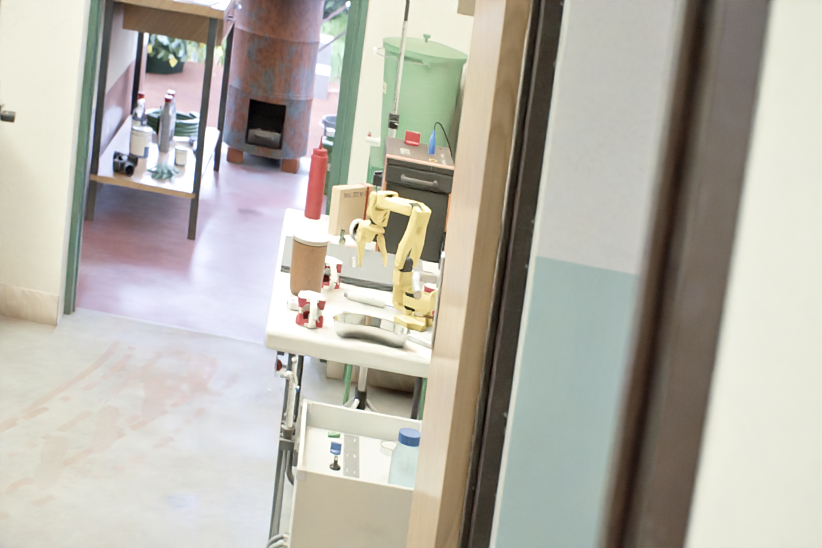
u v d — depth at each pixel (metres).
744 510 0.930
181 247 7.597
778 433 0.922
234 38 9.351
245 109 9.292
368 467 3.830
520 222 2.421
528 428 2.441
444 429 2.731
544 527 2.472
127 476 5.115
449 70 5.793
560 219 2.381
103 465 5.155
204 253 7.578
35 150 6.144
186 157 8.128
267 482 5.291
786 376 0.916
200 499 5.067
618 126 2.357
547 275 2.396
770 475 0.927
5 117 5.850
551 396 2.432
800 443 0.924
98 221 7.735
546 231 2.384
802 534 0.935
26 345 6.010
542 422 2.440
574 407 2.437
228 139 9.401
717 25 0.879
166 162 8.026
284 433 3.813
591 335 2.416
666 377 0.914
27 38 6.061
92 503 4.882
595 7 2.323
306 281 4.294
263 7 9.165
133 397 5.745
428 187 4.803
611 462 0.981
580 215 2.381
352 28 6.354
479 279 2.561
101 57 7.560
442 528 2.639
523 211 2.418
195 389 5.938
